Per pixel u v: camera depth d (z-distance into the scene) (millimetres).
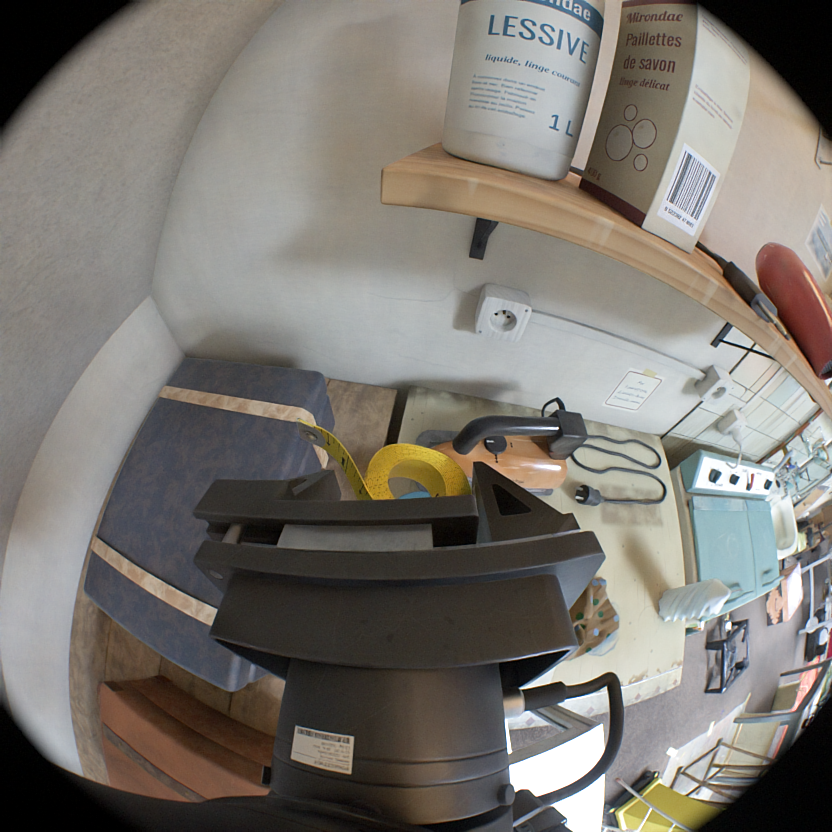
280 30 100
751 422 440
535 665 59
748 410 416
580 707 755
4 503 118
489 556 58
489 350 494
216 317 516
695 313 317
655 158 72
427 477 133
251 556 60
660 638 315
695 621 322
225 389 402
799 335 104
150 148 156
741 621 733
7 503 127
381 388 616
